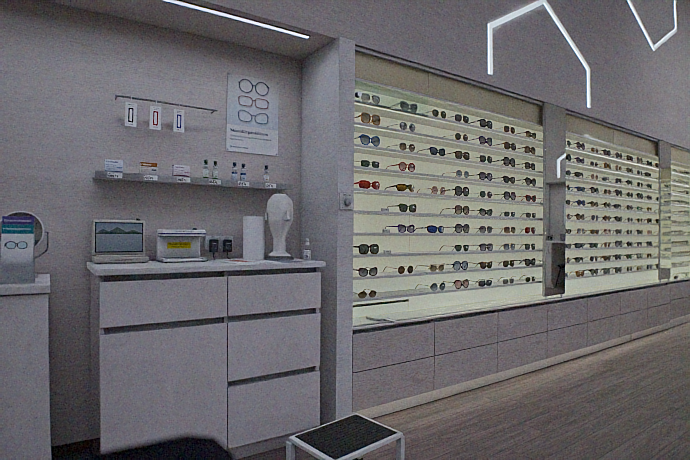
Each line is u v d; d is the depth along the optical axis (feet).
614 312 13.051
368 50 8.092
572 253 13.112
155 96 7.138
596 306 12.432
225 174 7.800
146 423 5.731
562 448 7.010
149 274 5.905
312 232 8.233
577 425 7.863
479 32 9.750
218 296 6.283
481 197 10.023
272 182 8.302
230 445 6.369
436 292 9.194
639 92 14.289
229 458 1.472
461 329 9.262
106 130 6.738
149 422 5.753
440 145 9.918
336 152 7.596
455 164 10.046
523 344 10.480
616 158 13.623
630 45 13.966
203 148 7.582
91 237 6.629
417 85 8.877
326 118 7.876
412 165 8.822
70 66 6.452
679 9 16.494
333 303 7.622
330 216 7.730
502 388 9.841
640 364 11.527
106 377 5.472
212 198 7.672
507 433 7.588
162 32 7.188
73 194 6.492
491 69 9.933
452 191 10.209
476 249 10.606
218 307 6.283
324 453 5.449
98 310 5.501
